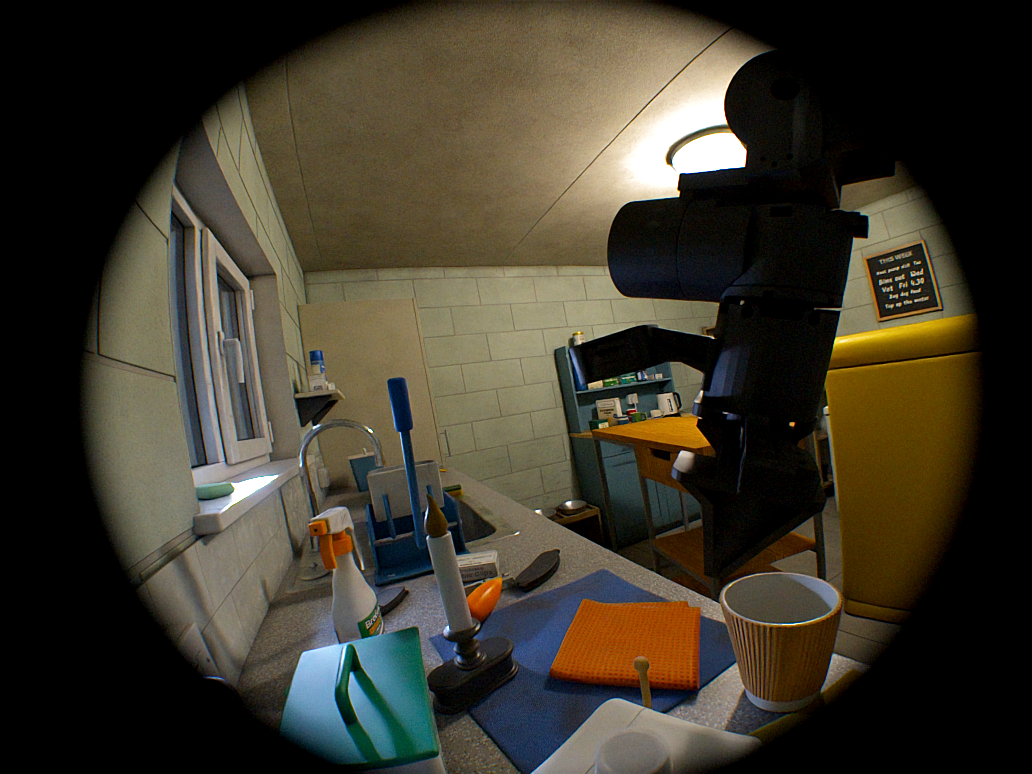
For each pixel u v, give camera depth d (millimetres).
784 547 1385
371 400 2008
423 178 1618
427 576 726
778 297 164
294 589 713
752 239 168
